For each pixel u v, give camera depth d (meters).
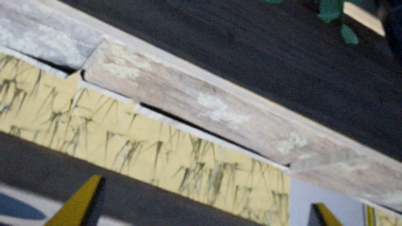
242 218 0.216
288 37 0.572
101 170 0.191
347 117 0.553
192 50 0.471
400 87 0.655
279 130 0.741
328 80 0.571
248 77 0.495
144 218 0.190
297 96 0.523
